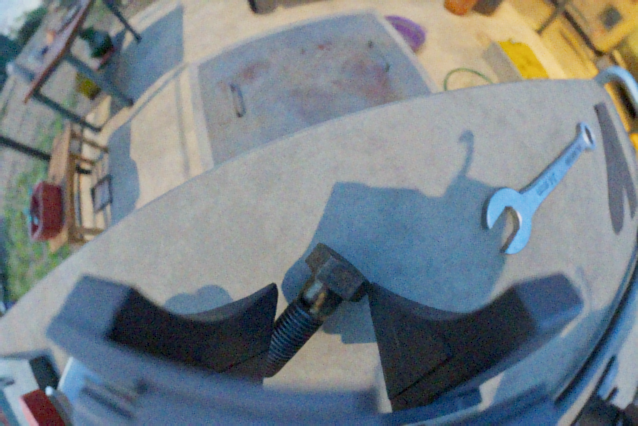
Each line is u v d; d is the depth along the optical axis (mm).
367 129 162
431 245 152
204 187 158
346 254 152
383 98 718
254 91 725
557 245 151
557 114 167
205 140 711
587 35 1160
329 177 158
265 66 739
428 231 153
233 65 743
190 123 1191
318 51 745
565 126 166
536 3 1478
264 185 158
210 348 53
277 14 1297
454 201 156
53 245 689
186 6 1364
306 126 706
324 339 146
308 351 145
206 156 704
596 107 166
